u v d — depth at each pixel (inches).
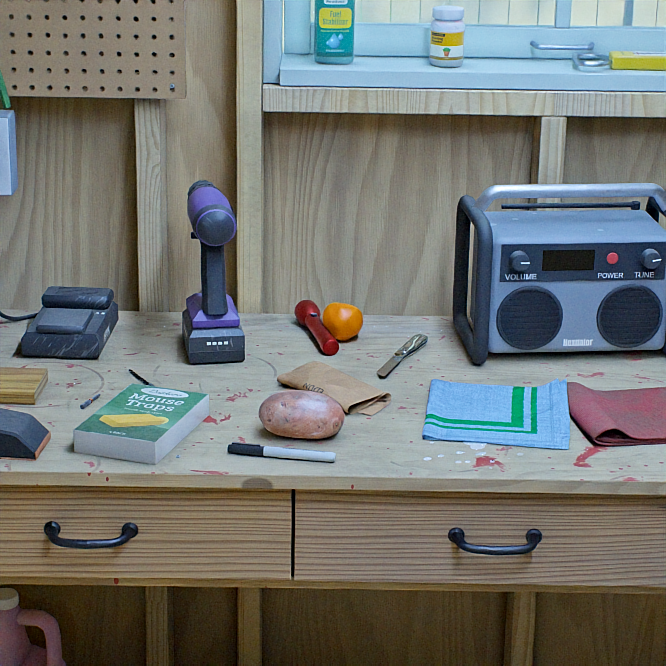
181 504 82.83
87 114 102.89
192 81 102.20
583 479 81.11
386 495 82.63
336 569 83.97
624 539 83.37
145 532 83.33
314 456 82.37
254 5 97.21
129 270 106.15
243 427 86.43
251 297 103.02
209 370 93.97
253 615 110.21
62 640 114.83
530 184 104.06
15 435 81.87
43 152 103.68
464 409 88.63
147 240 101.85
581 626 114.35
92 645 114.95
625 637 114.61
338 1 98.49
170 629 111.91
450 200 104.59
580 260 94.03
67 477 81.08
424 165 103.87
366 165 103.88
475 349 94.59
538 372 94.48
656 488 81.16
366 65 99.93
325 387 89.55
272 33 98.52
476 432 85.82
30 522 83.17
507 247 93.37
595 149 103.50
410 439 85.31
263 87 98.85
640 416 88.08
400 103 99.05
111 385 91.61
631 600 113.69
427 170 103.97
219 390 91.17
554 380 91.50
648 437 85.18
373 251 105.69
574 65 100.90
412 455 83.44
